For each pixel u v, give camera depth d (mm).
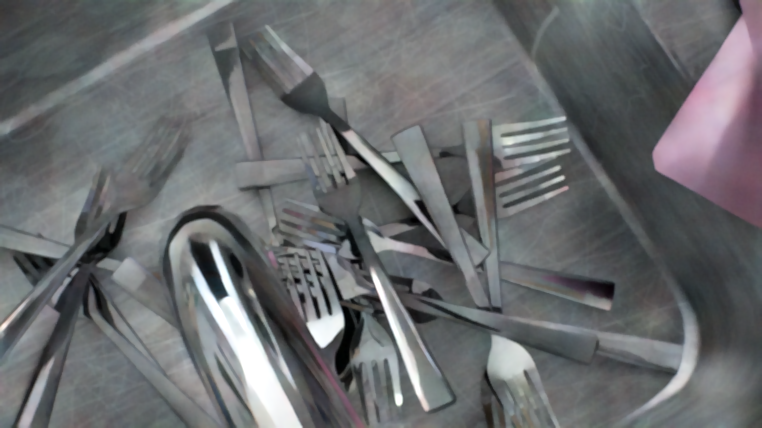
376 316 743
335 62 768
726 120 577
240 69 763
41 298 704
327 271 728
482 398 732
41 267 737
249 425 223
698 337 739
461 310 708
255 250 262
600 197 755
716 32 591
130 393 738
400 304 681
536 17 722
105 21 722
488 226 723
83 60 749
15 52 697
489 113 763
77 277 710
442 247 751
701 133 580
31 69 723
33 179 758
